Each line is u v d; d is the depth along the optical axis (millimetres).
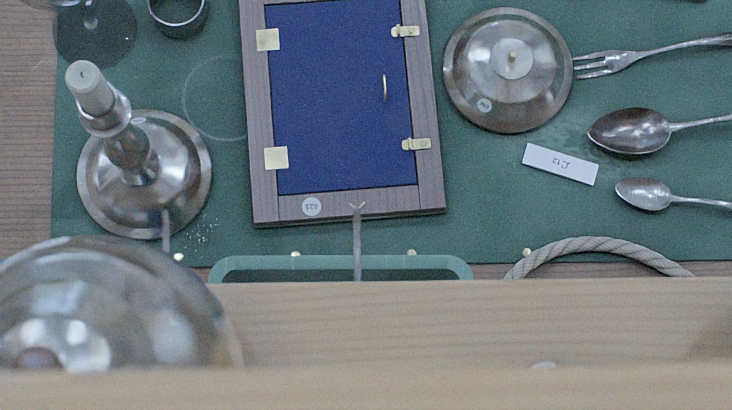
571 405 263
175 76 1006
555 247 970
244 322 626
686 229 989
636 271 983
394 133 985
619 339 629
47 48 1012
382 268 877
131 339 500
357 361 623
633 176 997
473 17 1014
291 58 996
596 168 994
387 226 983
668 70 1018
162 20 1017
